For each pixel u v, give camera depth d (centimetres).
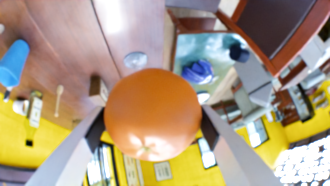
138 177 317.1
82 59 29.3
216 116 7.1
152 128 5.4
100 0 18.0
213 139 6.0
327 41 25.9
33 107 30.0
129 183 213.1
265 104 124.3
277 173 329.7
